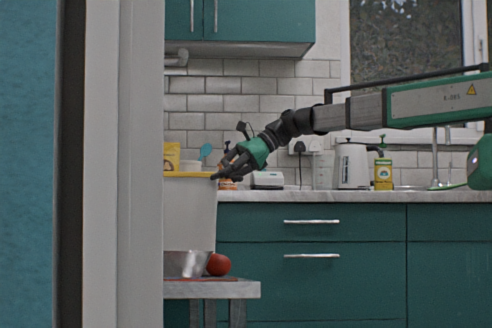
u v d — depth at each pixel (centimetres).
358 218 384.4
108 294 93.3
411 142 445.8
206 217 264.5
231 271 378.1
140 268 104.7
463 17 461.6
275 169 441.5
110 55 95.3
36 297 92.7
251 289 211.5
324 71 447.4
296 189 440.4
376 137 444.5
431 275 385.2
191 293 210.3
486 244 388.3
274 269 379.7
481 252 387.9
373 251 383.9
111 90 95.0
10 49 94.5
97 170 94.2
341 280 381.7
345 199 380.7
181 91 440.6
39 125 94.1
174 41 413.6
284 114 267.9
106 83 95.0
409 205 386.8
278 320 378.2
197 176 264.3
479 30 459.0
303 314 379.2
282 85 445.0
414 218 386.5
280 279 379.6
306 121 261.2
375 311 381.9
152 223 105.2
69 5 106.0
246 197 377.3
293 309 379.0
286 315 378.6
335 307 380.6
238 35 413.2
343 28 455.2
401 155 447.3
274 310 378.3
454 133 455.8
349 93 452.7
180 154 438.1
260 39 414.0
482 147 197.4
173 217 263.7
